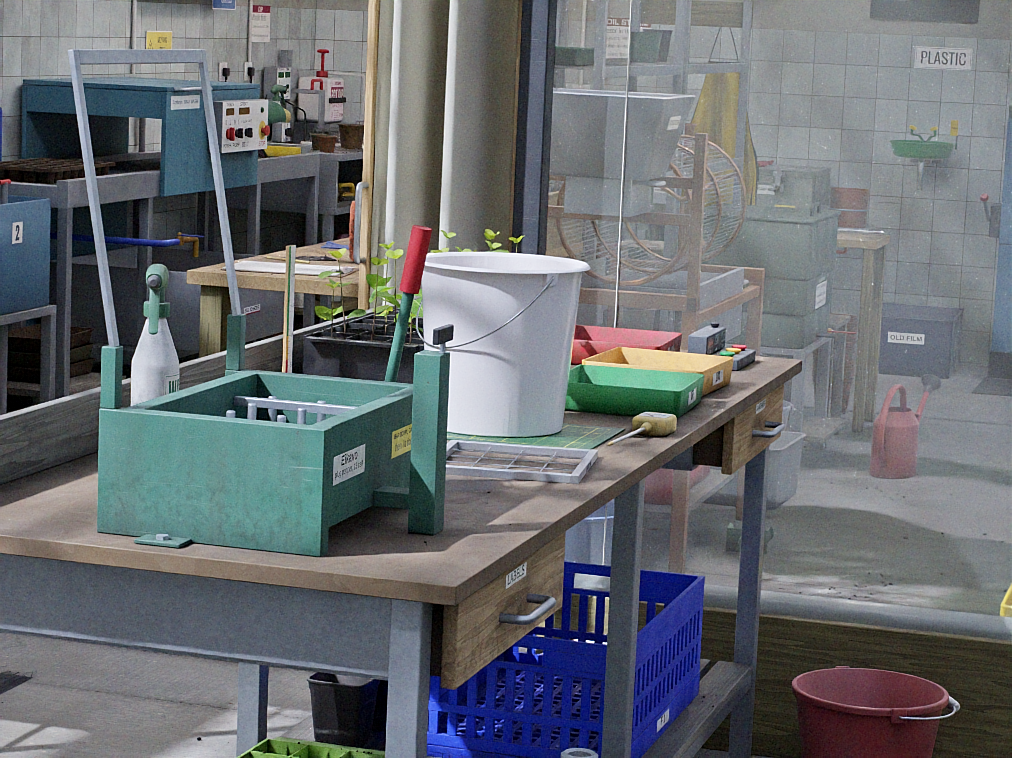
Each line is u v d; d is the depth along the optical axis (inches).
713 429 164.47
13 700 212.32
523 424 152.39
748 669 194.74
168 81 392.13
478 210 206.76
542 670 165.12
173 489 119.26
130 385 145.53
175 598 120.36
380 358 164.92
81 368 362.55
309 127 477.58
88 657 227.21
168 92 367.37
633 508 154.39
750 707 196.94
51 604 122.40
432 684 167.57
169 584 120.35
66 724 206.01
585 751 157.32
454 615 116.28
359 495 122.27
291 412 133.41
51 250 385.38
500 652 123.47
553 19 203.59
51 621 122.52
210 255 403.85
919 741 186.15
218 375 157.82
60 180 341.55
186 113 374.00
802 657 203.47
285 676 223.71
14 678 218.97
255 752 154.39
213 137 132.83
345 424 119.52
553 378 153.01
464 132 202.47
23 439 133.33
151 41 416.37
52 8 382.34
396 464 127.22
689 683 183.24
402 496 123.67
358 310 170.19
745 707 196.98
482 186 207.55
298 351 170.71
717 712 184.14
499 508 131.04
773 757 205.32
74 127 389.29
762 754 205.52
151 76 418.06
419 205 206.52
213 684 220.05
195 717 209.66
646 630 168.39
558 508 131.73
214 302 249.82
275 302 395.40
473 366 151.46
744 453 179.51
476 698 166.90
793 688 189.14
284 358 163.40
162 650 121.49
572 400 164.05
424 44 204.55
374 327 173.64
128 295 374.88
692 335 187.38
